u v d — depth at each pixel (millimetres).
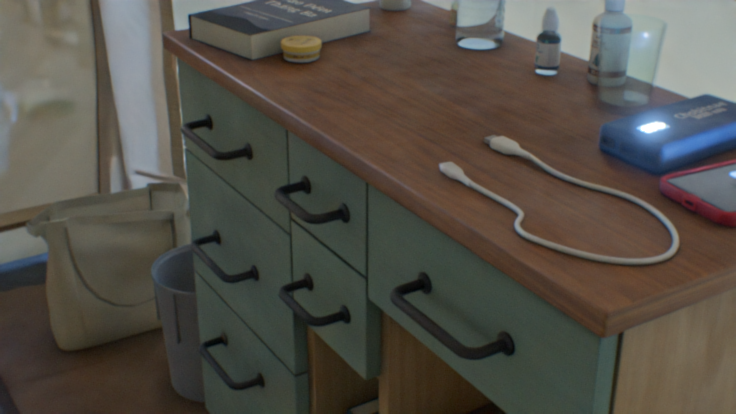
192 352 1625
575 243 764
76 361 1782
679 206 823
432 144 948
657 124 915
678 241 758
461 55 1210
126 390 1703
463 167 897
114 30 1922
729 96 1352
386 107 1041
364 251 981
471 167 897
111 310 1801
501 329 807
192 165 1355
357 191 966
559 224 793
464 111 1030
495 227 788
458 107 1041
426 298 899
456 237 811
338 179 995
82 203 1809
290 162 1083
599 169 893
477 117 1014
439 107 1041
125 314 1819
